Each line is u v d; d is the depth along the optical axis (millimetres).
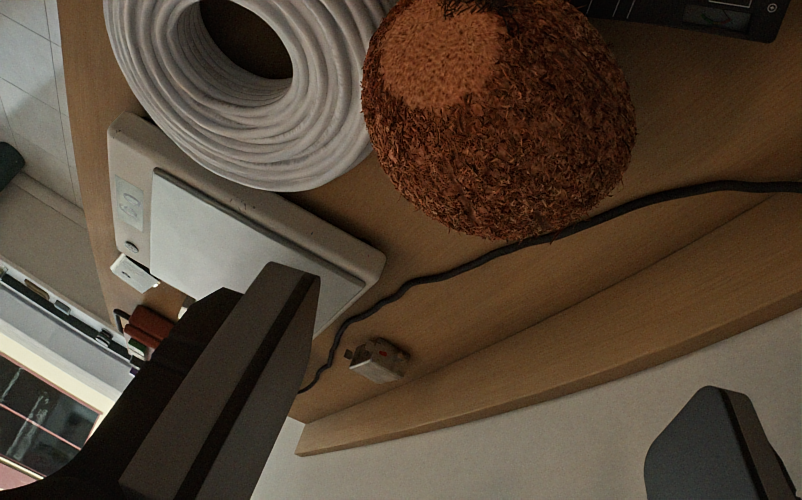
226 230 353
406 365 525
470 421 453
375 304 459
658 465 68
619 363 295
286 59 262
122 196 370
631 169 257
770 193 234
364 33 178
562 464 319
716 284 249
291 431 1159
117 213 398
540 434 360
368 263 364
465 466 428
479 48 122
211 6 242
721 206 255
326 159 239
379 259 370
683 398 255
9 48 1558
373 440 622
